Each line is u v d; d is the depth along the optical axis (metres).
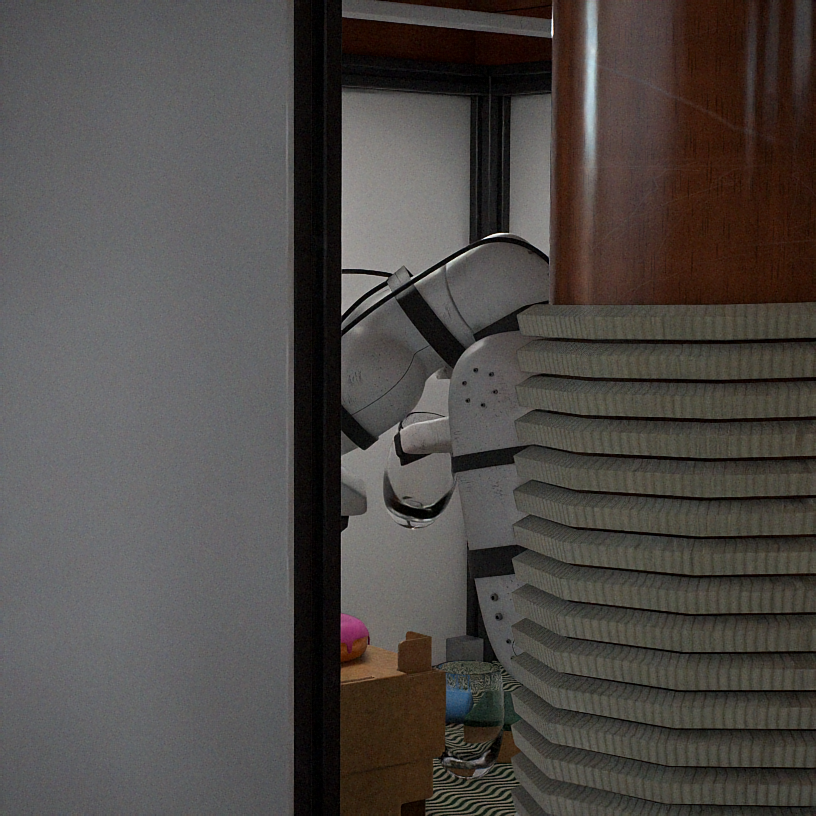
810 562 0.425
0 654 1.546
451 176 2.600
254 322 1.260
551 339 0.466
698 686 0.429
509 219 2.623
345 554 2.524
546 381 0.460
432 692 1.877
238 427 1.280
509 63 2.707
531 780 0.468
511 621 1.450
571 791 0.453
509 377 1.445
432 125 2.571
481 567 1.457
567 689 0.448
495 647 1.470
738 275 0.425
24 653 1.516
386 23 2.640
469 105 2.612
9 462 1.518
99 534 1.421
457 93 2.547
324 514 1.266
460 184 2.611
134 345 1.371
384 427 1.593
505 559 1.443
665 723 0.432
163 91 1.326
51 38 1.435
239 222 1.267
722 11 0.421
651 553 0.431
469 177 2.621
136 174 1.358
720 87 0.423
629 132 0.434
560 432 0.447
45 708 1.495
